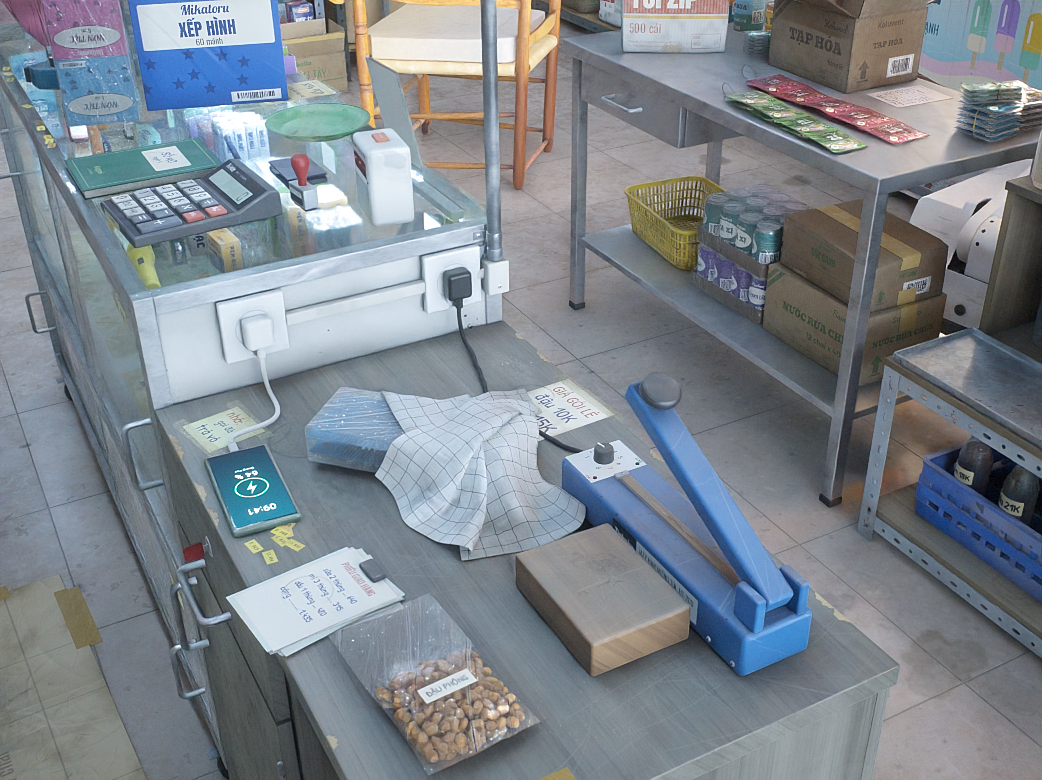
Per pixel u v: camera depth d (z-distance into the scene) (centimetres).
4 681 215.1
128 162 178.2
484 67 149.4
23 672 217.0
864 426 284.8
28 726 205.7
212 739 203.2
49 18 187.5
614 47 295.1
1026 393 215.5
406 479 133.4
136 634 225.9
